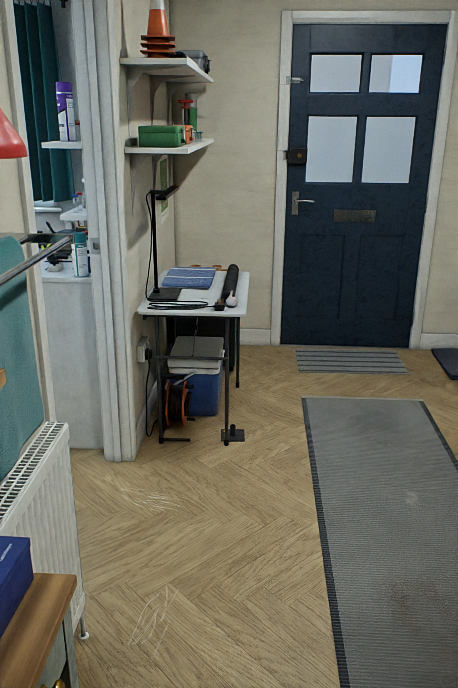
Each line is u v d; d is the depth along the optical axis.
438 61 3.612
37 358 1.584
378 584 2.085
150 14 2.407
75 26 2.196
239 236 4.044
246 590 2.062
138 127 2.512
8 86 1.360
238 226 4.020
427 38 3.573
